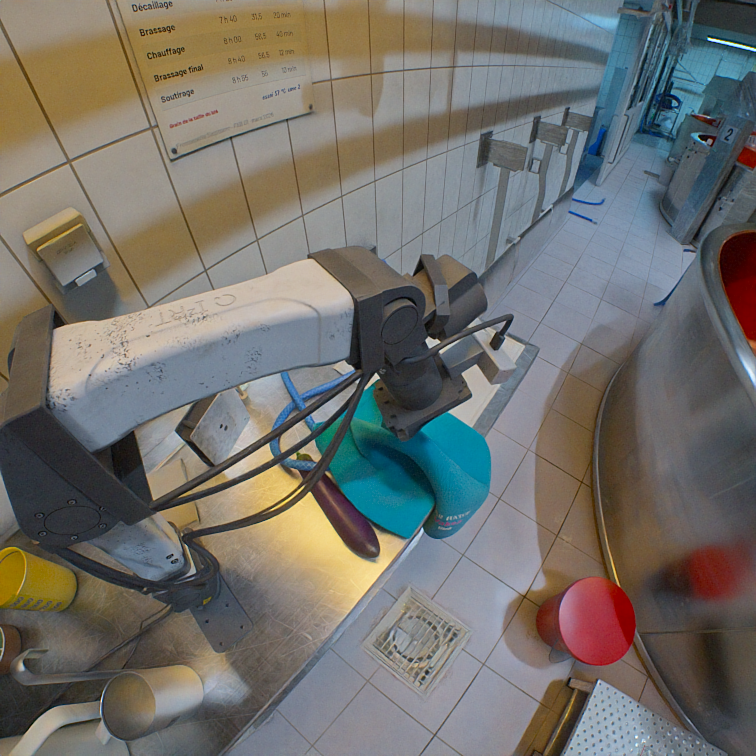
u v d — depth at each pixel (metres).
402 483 0.563
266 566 0.485
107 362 0.151
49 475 0.141
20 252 0.321
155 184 0.420
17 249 0.316
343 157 0.671
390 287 0.220
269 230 0.633
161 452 0.613
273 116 0.497
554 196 2.331
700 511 0.758
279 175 0.580
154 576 0.306
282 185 0.597
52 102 0.268
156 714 0.269
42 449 0.128
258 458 0.603
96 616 0.421
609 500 1.240
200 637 0.415
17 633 0.383
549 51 1.113
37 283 0.354
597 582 0.922
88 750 0.260
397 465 0.569
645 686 0.884
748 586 0.582
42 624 0.402
